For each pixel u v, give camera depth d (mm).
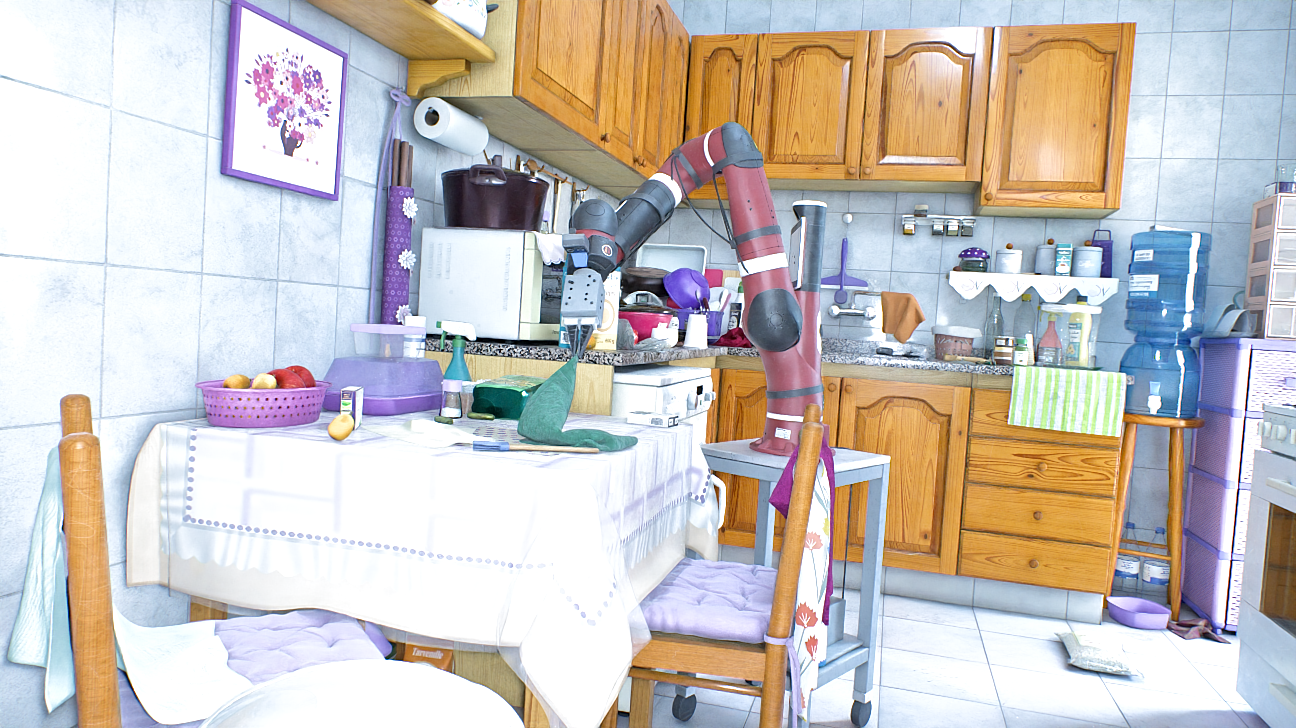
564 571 1227
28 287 1275
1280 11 3353
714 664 1469
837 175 3543
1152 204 3491
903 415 3204
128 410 1458
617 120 2872
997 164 3374
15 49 1230
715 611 1504
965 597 3224
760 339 1919
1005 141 3374
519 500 1305
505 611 1303
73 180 1331
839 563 3348
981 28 3378
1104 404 2984
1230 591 3057
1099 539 3031
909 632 2893
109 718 893
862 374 3261
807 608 1475
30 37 1250
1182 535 3199
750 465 2007
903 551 3220
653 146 3298
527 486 1298
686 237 4025
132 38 1413
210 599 1441
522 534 1299
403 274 2123
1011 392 3103
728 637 1485
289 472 1411
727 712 2205
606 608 1244
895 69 3472
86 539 869
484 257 2181
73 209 1334
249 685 1069
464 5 1956
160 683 1048
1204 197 3440
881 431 3227
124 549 1471
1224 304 3430
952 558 3168
